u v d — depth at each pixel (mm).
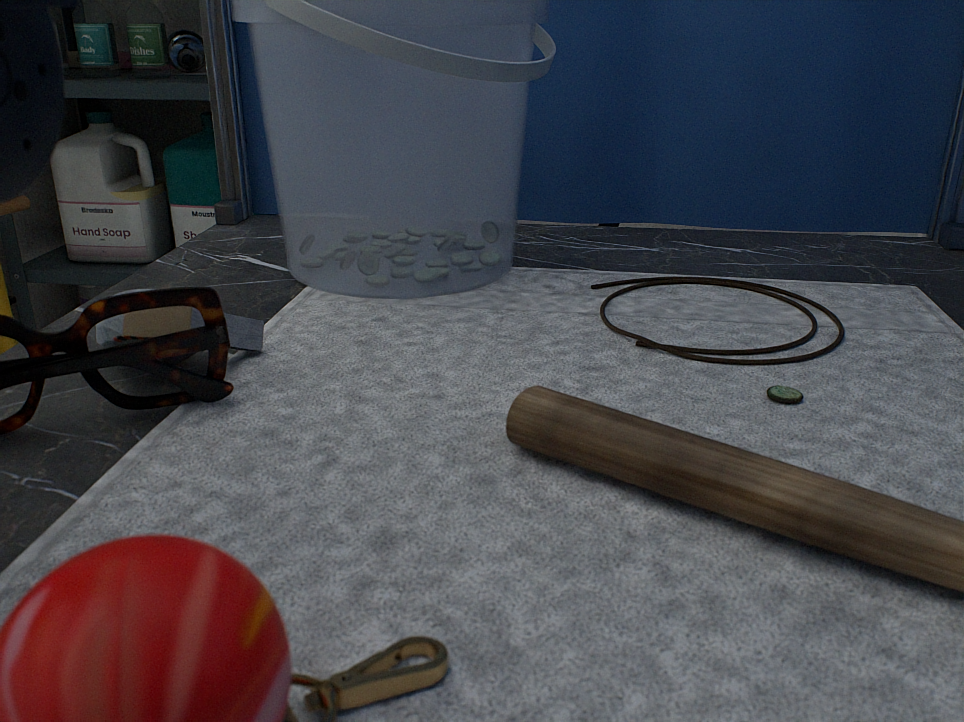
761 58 668
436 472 340
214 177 1563
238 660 161
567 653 246
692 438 316
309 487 329
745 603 267
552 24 677
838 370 436
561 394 350
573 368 436
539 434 338
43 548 291
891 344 469
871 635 254
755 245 673
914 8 647
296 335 477
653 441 316
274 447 358
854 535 275
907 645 250
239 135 723
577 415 334
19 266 1622
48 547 292
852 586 275
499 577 278
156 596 159
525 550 292
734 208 715
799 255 647
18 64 197
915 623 259
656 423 328
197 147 1556
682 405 397
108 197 1606
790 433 372
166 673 152
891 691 233
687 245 672
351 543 295
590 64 684
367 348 460
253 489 327
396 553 290
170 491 325
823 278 594
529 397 347
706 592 272
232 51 696
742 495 294
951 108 672
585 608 264
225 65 689
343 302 528
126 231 1629
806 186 700
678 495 310
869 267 619
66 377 431
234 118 706
